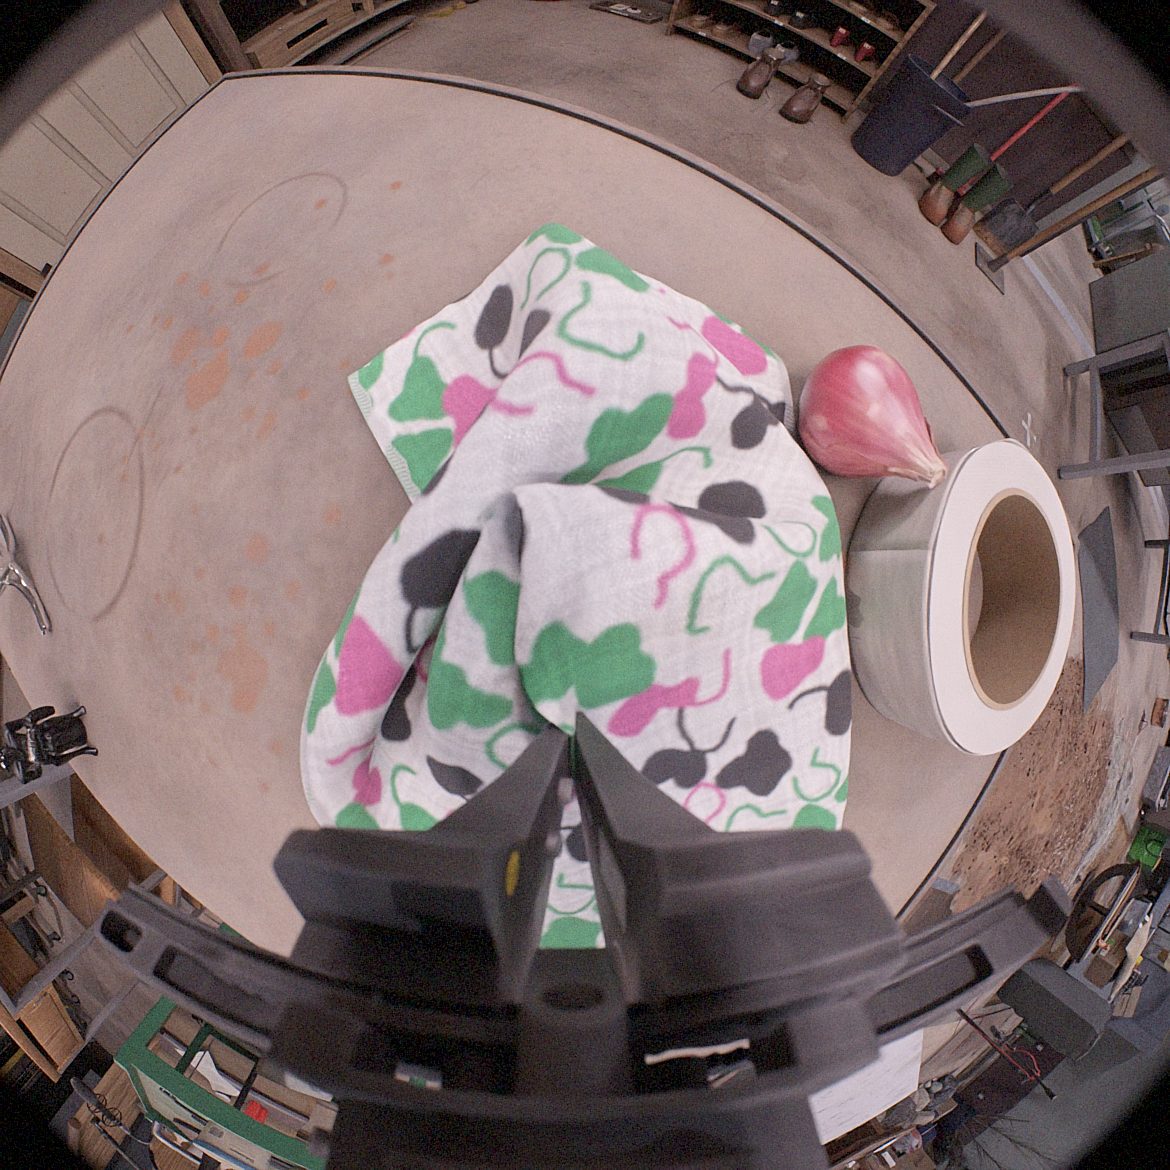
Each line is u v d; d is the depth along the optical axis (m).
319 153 0.129
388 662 0.104
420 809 0.142
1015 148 0.633
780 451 0.138
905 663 0.121
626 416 0.107
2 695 0.788
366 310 0.137
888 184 1.052
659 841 0.054
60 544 0.124
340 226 0.134
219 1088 0.549
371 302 0.137
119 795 0.130
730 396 0.121
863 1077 0.155
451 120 0.135
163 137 0.110
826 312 0.152
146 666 0.132
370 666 0.103
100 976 0.822
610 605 0.105
